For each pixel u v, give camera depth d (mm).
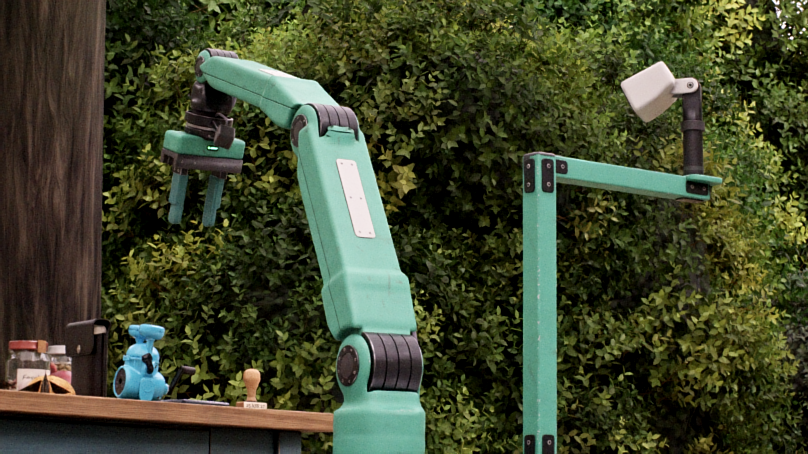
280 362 6658
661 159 7963
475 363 7093
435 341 7811
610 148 7669
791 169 16996
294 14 10717
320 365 6764
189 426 2953
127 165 8141
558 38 8635
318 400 6683
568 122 7379
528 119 7519
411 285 6924
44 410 2692
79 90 6870
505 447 7177
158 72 8055
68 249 6817
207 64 2882
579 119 7806
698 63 10743
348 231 2532
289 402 6650
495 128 7233
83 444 2794
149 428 2891
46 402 2696
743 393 8186
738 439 8180
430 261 7307
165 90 7887
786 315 10508
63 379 3283
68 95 6848
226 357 6659
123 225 7528
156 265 7138
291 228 6910
